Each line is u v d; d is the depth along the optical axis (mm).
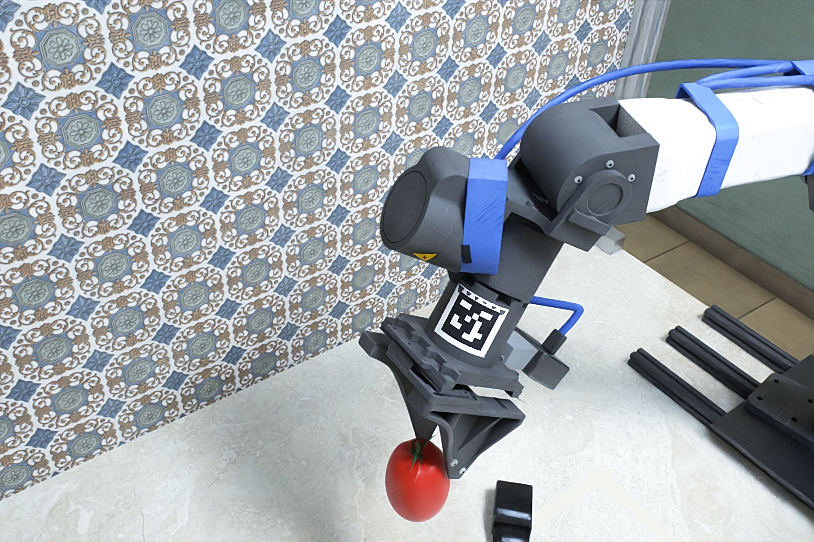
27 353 691
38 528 743
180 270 743
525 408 891
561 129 494
